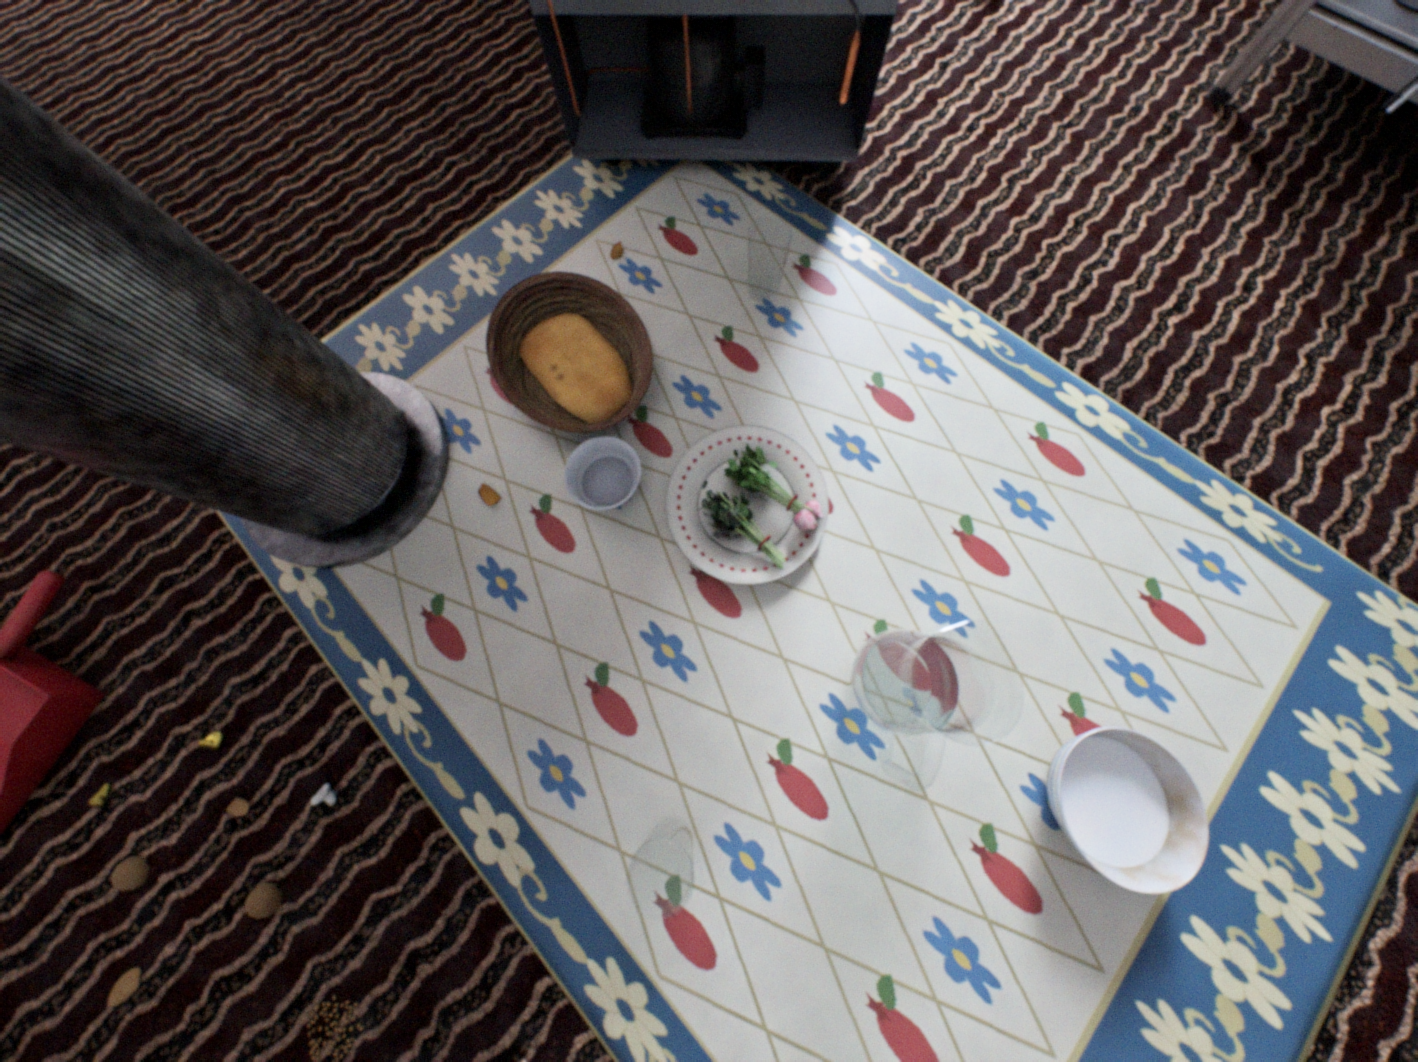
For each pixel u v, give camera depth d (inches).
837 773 22.74
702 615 25.10
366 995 20.63
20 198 11.80
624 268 32.10
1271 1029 19.58
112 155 36.55
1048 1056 19.48
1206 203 32.68
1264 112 35.12
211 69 39.31
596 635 24.93
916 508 26.58
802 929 20.94
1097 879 21.24
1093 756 21.46
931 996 20.14
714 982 20.46
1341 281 30.51
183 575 26.45
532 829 22.33
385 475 25.45
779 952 20.72
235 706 24.31
